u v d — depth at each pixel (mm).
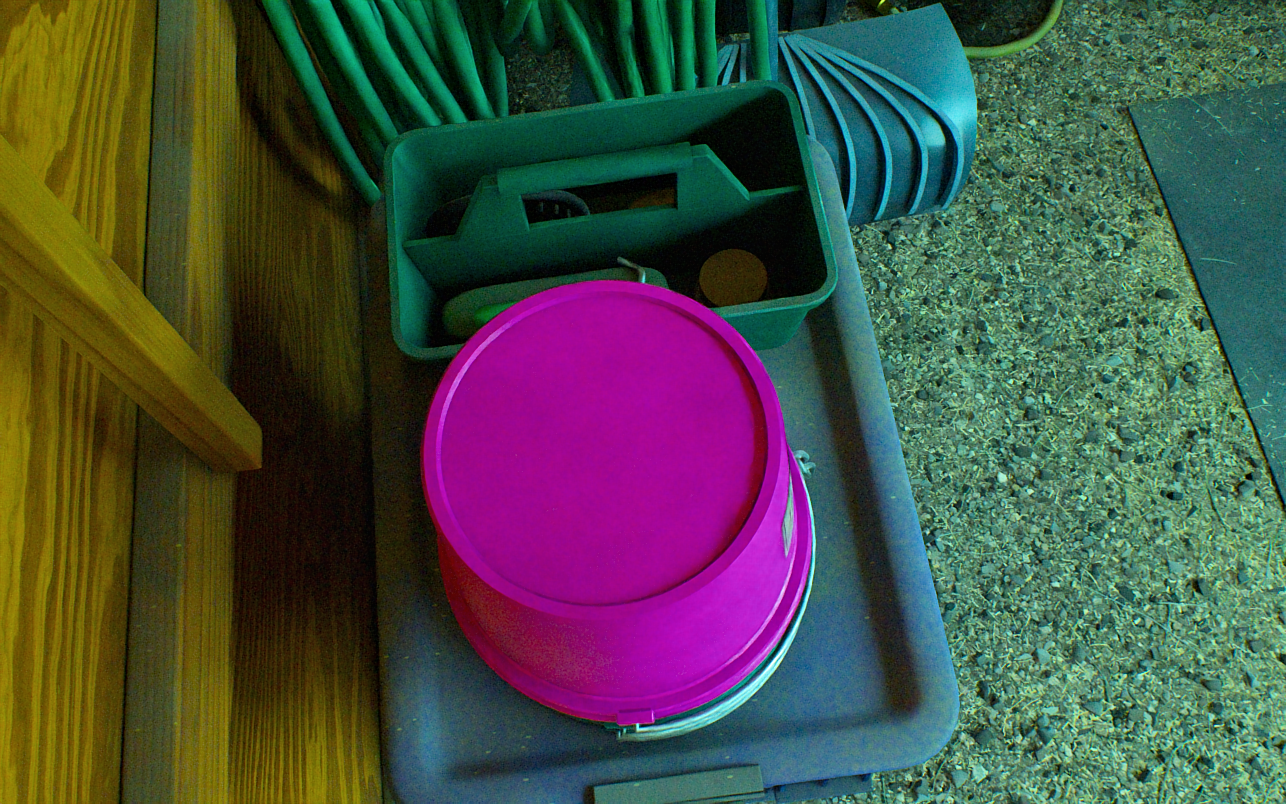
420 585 849
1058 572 1564
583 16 1110
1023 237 1781
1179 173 1806
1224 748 1464
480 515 558
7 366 638
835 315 912
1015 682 1512
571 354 590
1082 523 1592
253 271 1099
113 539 733
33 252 505
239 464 817
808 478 832
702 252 914
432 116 1200
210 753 748
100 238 779
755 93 875
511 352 592
